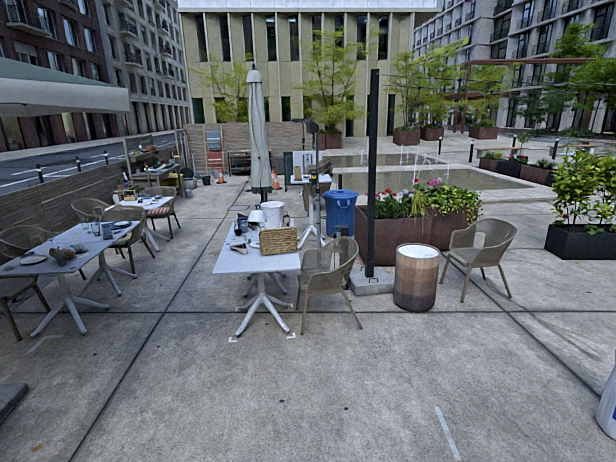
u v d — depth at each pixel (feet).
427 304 11.611
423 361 9.455
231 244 11.567
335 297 12.867
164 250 17.823
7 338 10.869
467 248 13.301
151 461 6.865
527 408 7.890
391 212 14.801
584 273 14.305
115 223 13.914
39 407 8.221
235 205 26.506
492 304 12.166
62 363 9.694
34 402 8.371
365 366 9.317
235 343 10.383
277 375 9.065
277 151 41.172
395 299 12.134
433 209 16.124
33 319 11.880
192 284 14.119
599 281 13.615
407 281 11.465
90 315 12.045
